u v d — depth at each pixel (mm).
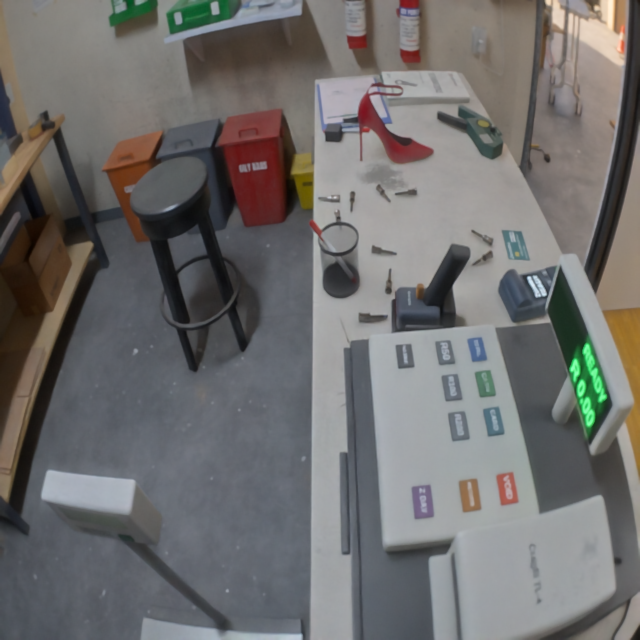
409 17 1950
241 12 1824
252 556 1470
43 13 1862
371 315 812
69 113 2344
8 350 1978
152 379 1996
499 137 1114
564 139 2940
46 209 2633
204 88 2330
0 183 1539
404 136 1219
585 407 425
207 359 2033
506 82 2246
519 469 473
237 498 1611
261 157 2286
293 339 2048
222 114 2437
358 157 1170
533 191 2547
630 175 723
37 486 1678
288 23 2075
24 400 1737
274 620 1281
